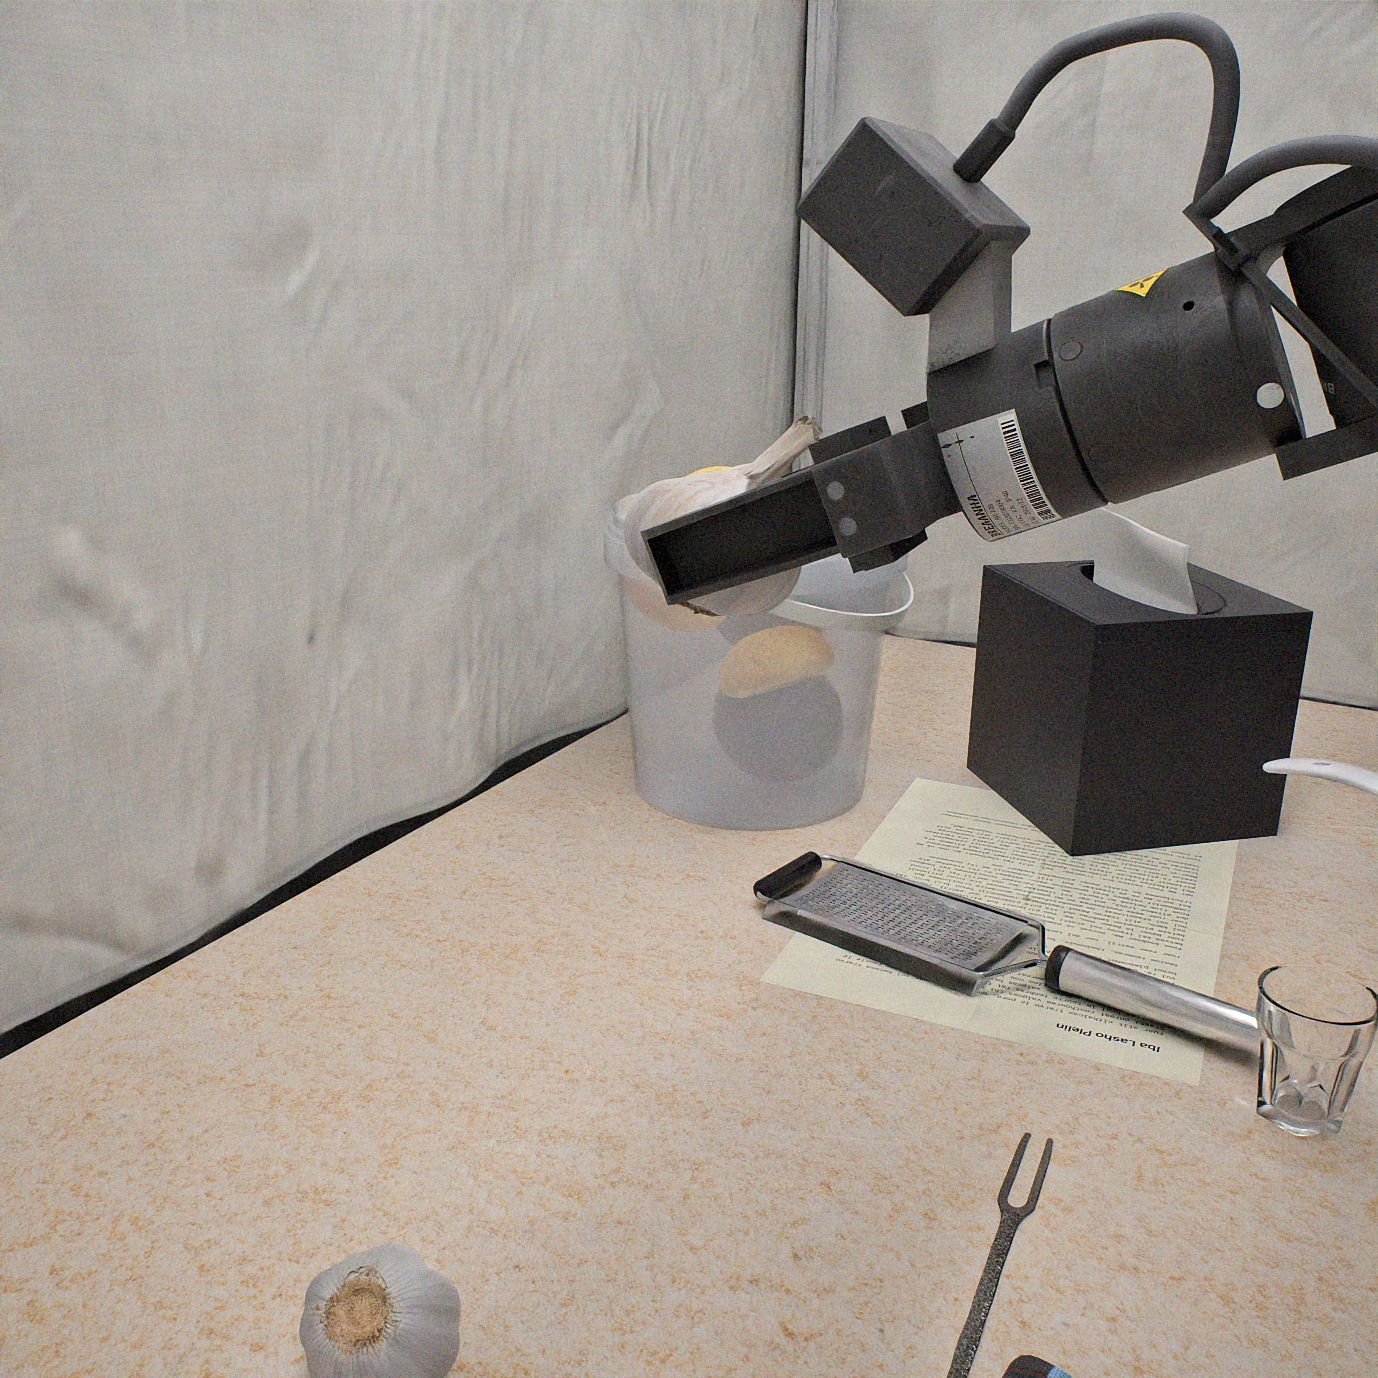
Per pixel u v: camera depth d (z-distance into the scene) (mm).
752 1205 529
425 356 806
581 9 886
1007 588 884
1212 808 840
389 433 799
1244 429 361
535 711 986
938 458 390
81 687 636
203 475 676
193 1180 539
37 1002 648
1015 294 1151
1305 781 946
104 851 662
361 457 787
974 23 1097
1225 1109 591
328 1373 418
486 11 805
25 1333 464
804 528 411
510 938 725
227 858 732
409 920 742
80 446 613
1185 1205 532
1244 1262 503
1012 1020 655
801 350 1218
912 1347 463
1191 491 1129
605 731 1024
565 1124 576
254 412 701
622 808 889
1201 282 359
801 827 864
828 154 1169
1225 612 808
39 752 625
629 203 962
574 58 890
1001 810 892
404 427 805
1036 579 880
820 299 1202
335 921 740
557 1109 585
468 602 878
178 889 703
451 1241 509
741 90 1079
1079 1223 522
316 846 805
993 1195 536
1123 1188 541
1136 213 1082
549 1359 456
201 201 648
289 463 732
